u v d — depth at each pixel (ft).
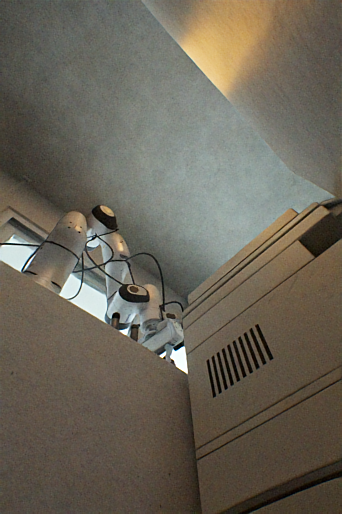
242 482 1.250
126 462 1.381
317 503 0.982
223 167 4.690
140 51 3.921
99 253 4.888
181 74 4.057
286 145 1.523
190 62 3.988
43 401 1.306
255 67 0.961
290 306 1.620
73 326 1.736
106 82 4.097
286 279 1.773
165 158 4.610
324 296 1.488
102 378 1.623
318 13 0.528
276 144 1.717
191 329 2.235
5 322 1.446
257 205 5.018
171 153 4.574
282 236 2.063
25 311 1.574
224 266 2.409
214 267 5.646
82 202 4.963
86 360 1.631
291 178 4.793
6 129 4.388
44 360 1.451
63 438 1.256
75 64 3.987
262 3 0.638
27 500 1.040
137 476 1.371
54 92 4.152
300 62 0.691
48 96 4.176
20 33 3.829
